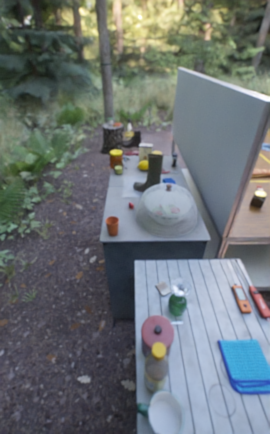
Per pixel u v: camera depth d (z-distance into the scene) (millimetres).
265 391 599
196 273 919
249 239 1225
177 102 2352
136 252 1119
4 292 1757
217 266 947
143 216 1202
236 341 690
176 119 2420
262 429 545
